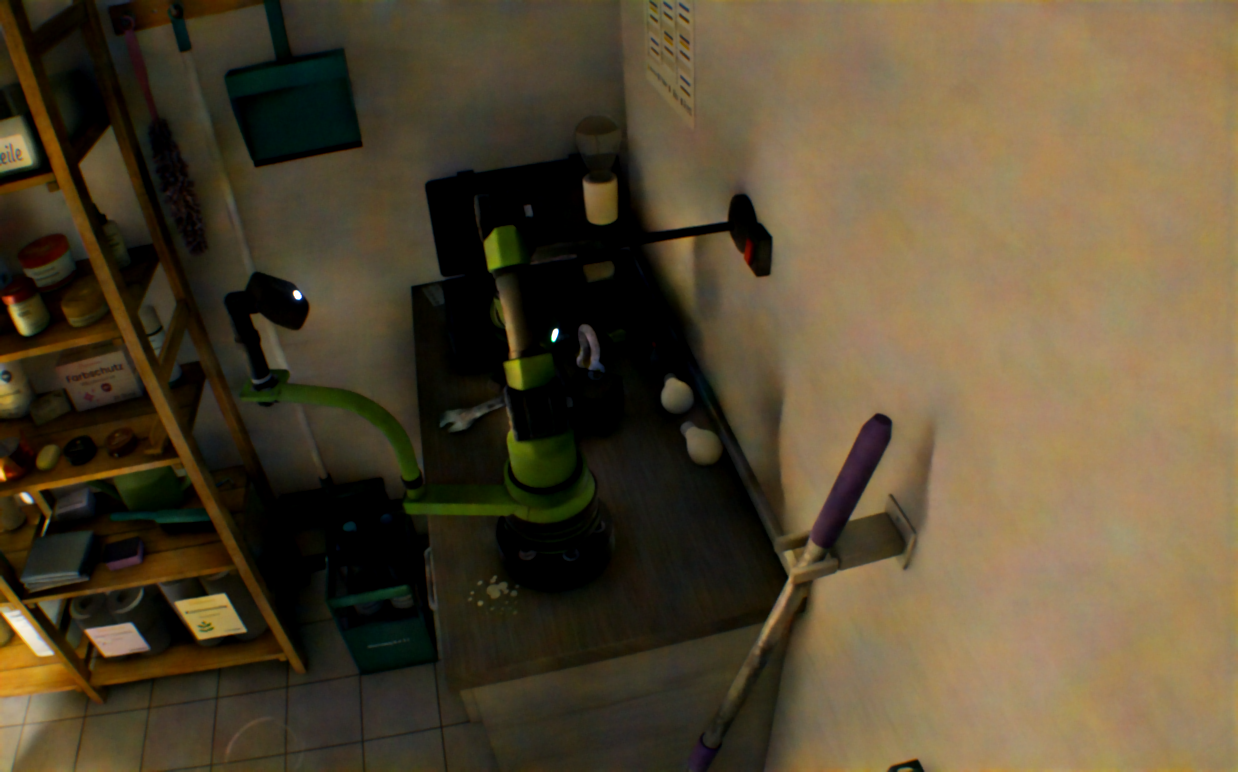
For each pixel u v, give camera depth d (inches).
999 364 24.76
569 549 47.21
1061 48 18.92
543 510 45.27
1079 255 20.12
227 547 69.76
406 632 79.76
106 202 62.86
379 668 82.38
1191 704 17.99
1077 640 22.63
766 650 36.12
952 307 26.88
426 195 64.83
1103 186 18.67
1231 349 15.64
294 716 78.65
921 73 25.61
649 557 49.59
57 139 45.92
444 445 58.14
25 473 61.75
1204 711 17.54
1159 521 18.66
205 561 71.64
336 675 82.56
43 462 61.59
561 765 53.24
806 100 34.77
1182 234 16.45
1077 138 19.20
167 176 60.22
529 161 70.80
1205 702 17.49
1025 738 26.00
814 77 33.48
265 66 57.90
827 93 32.66
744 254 43.49
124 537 74.07
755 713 54.95
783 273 41.73
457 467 56.35
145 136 60.65
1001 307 24.10
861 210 32.01
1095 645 21.78
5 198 59.92
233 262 69.35
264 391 42.84
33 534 74.45
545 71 66.24
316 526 86.78
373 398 81.76
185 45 55.39
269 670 82.98
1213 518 16.82
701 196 53.17
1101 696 21.68
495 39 63.61
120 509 77.22
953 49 23.54
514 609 46.98
